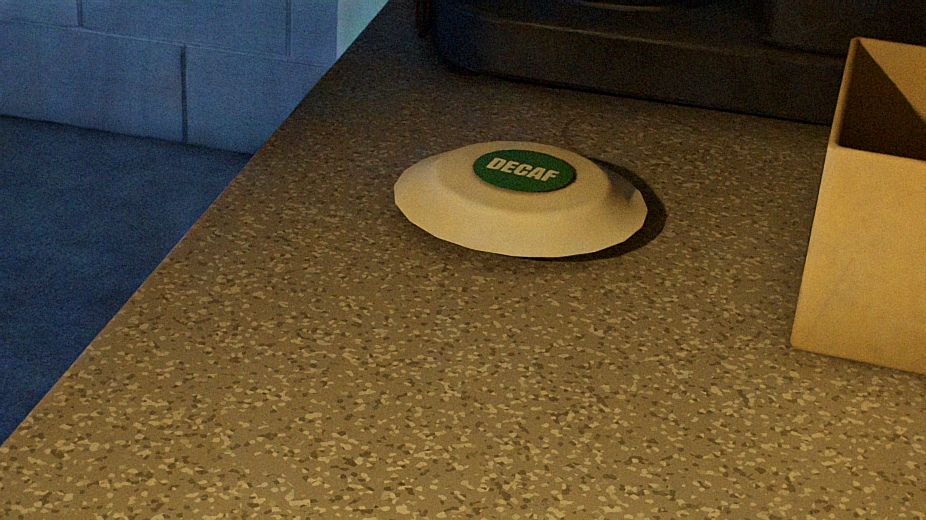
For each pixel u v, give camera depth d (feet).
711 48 2.525
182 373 1.791
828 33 2.468
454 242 2.072
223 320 1.904
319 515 1.572
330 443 1.686
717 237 2.196
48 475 1.603
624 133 2.512
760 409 1.803
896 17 2.433
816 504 1.644
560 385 1.821
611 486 1.649
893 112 2.182
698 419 1.775
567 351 1.891
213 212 2.164
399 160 2.361
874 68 2.162
